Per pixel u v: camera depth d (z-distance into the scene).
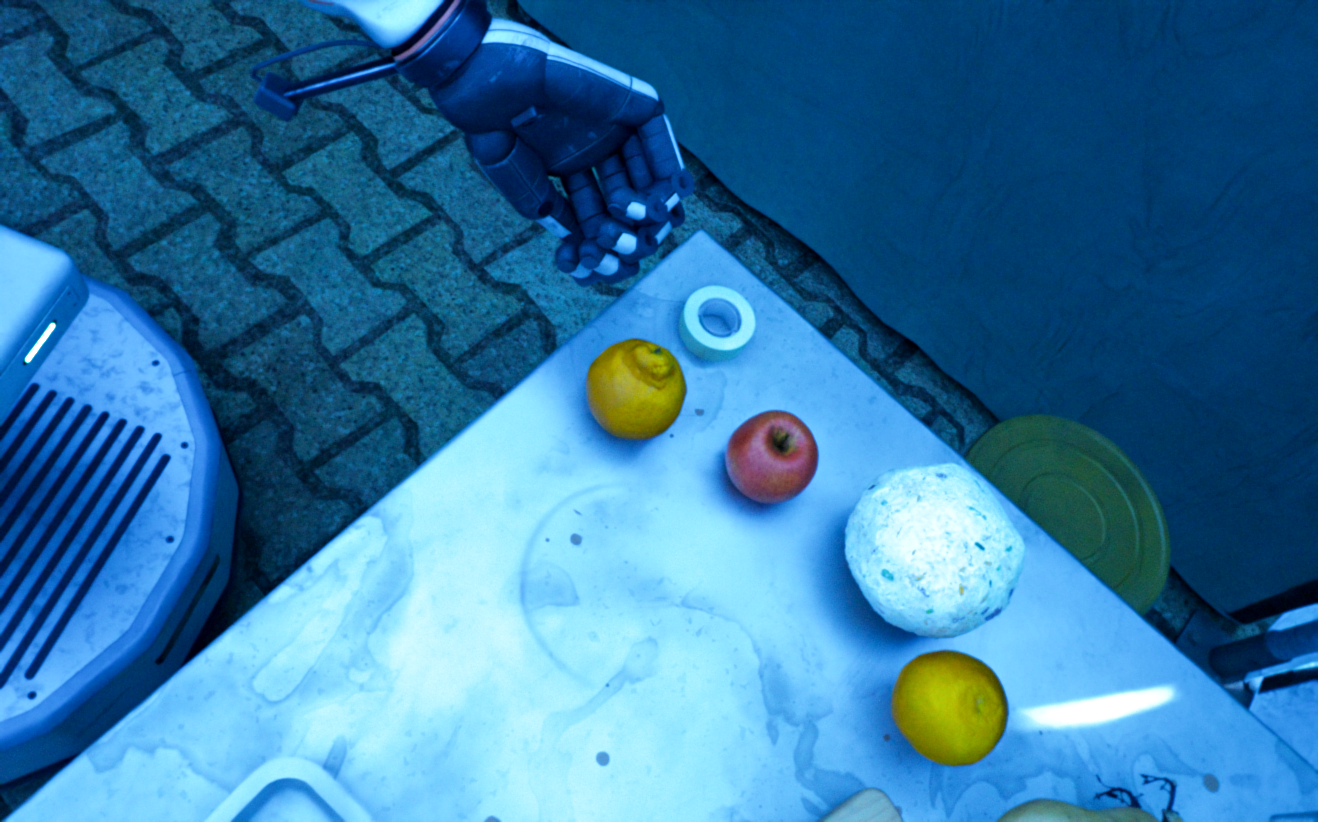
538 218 0.728
